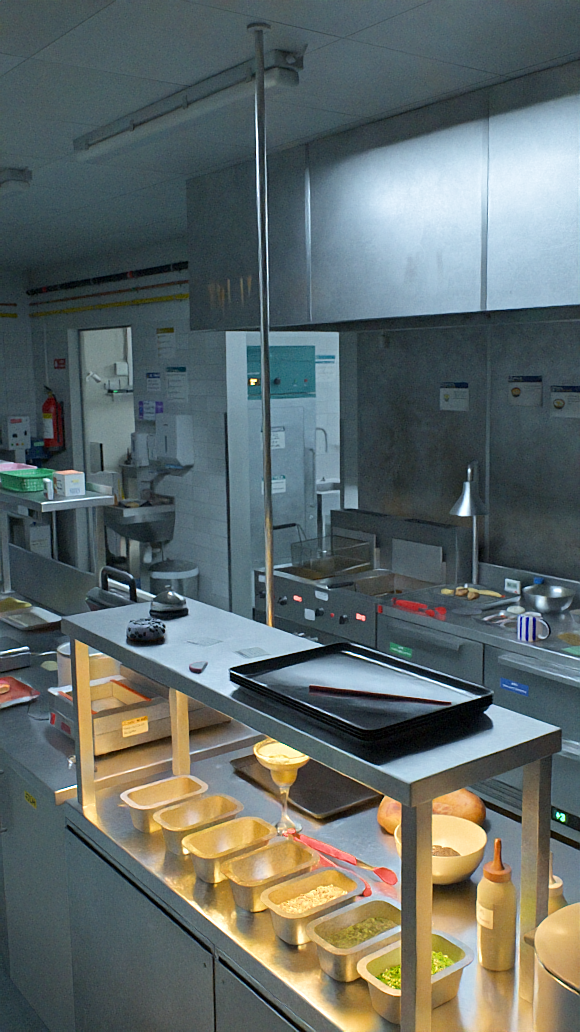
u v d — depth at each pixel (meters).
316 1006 1.469
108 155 3.495
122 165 4.099
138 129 3.231
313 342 7.696
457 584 4.340
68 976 2.356
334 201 3.617
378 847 1.949
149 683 2.592
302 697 1.513
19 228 5.901
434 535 4.509
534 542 4.310
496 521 4.474
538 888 1.439
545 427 4.199
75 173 4.252
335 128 3.510
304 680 1.594
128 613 2.125
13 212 5.291
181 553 6.821
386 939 1.549
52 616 3.750
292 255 3.850
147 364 6.939
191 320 4.499
